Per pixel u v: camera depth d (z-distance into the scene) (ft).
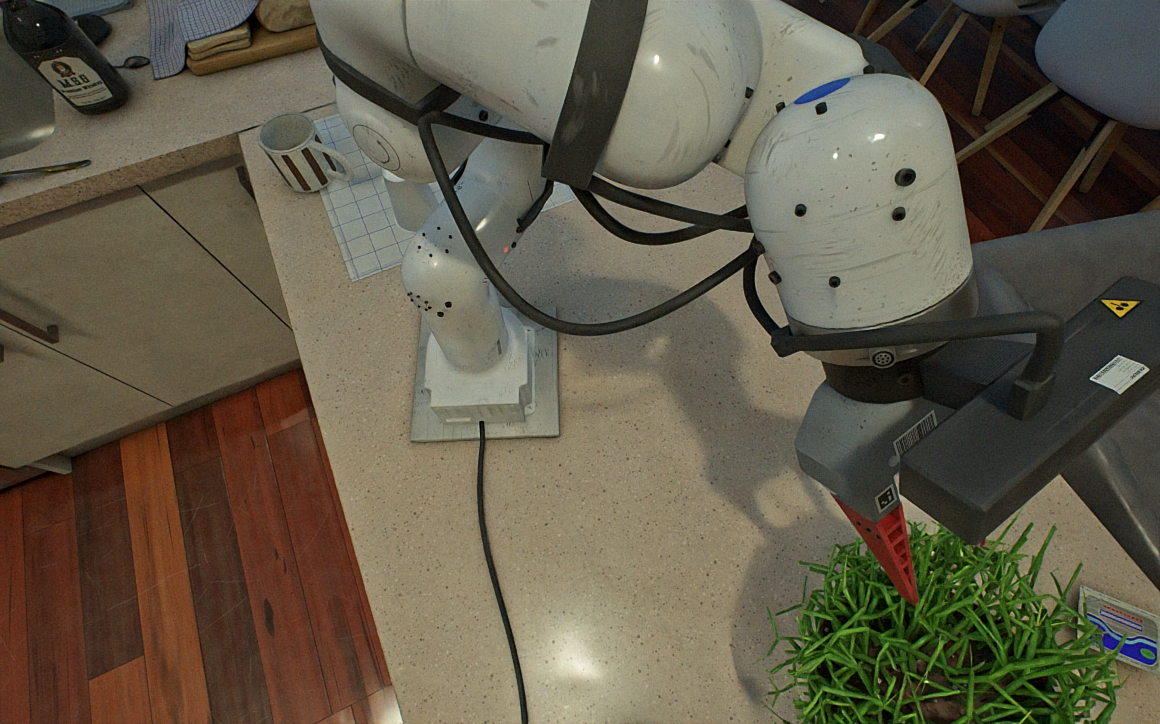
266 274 4.069
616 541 2.100
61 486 5.088
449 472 2.210
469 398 2.054
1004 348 0.695
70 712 4.329
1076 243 3.437
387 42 0.749
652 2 0.621
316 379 2.382
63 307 3.537
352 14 0.733
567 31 0.633
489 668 1.916
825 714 1.236
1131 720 1.859
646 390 2.367
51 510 4.994
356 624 4.606
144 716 4.320
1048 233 3.452
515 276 2.616
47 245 3.146
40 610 4.640
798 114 0.657
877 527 0.907
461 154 1.023
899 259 0.648
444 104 0.899
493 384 2.079
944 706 1.185
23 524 4.940
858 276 0.671
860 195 0.617
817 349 0.698
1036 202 6.598
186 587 4.723
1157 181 6.750
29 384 3.950
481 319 1.753
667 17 0.618
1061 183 5.811
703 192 2.844
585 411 2.325
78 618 4.615
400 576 2.042
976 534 0.589
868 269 0.661
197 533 4.914
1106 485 2.807
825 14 8.114
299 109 3.089
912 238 0.633
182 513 4.988
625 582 2.037
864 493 0.836
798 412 2.328
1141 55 4.510
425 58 0.738
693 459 2.238
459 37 0.682
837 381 0.849
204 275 3.823
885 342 0.611
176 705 4.352
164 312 3.943
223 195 3.372
